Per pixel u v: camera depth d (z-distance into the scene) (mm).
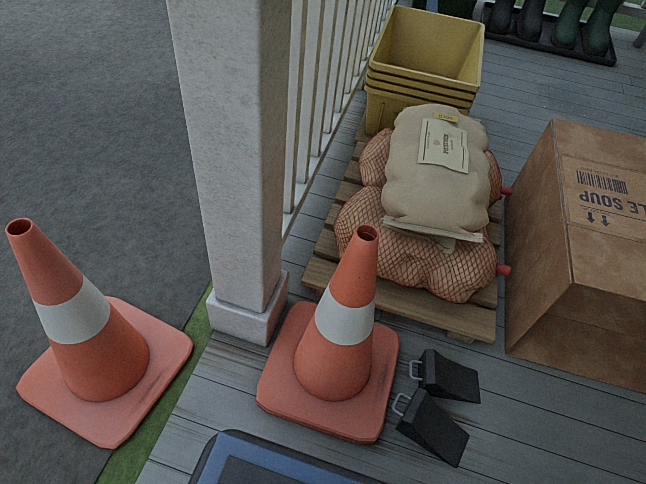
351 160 1370
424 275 1025
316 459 684
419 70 1618
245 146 596
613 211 944
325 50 1004
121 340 836
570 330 1105
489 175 1163
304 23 753
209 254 820
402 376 995
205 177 667
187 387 938
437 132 1037
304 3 721
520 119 1682
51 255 643
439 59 1584
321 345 805
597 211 939
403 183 965
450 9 2009
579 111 1754
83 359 789
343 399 910
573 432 949
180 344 983
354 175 1328
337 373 840
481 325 1038
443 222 921
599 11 2056
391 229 1010
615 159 1061
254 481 650
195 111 578
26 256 617
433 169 952
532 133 1631
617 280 825
